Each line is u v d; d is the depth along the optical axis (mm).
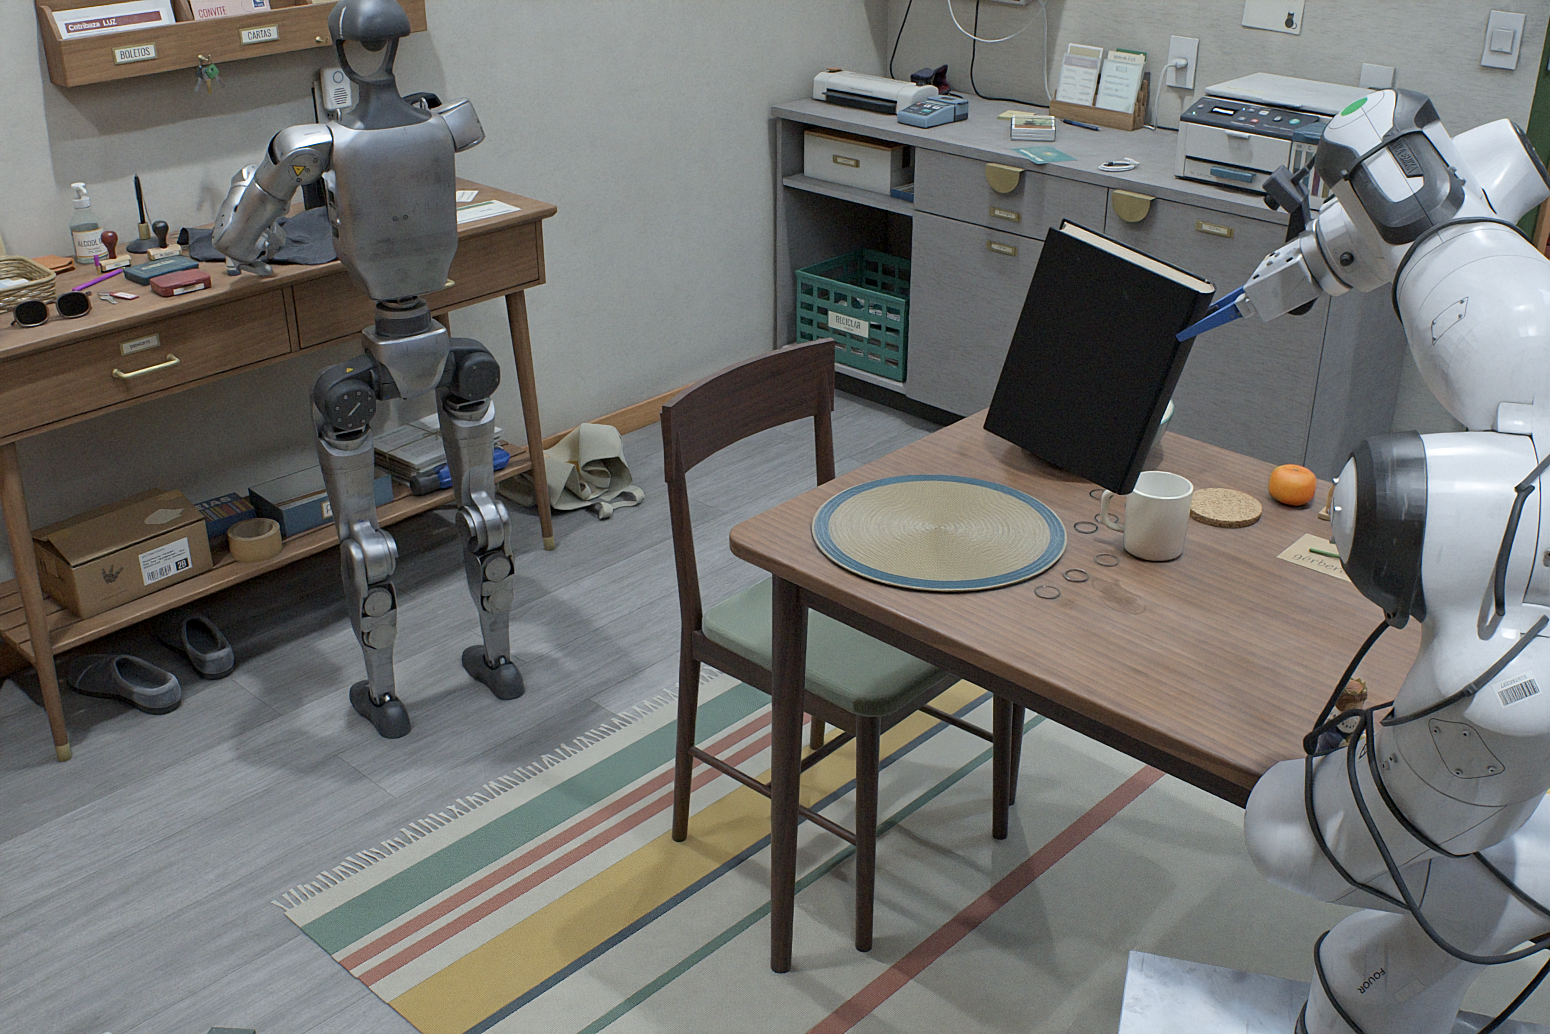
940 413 4276
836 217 4546
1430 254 1082
